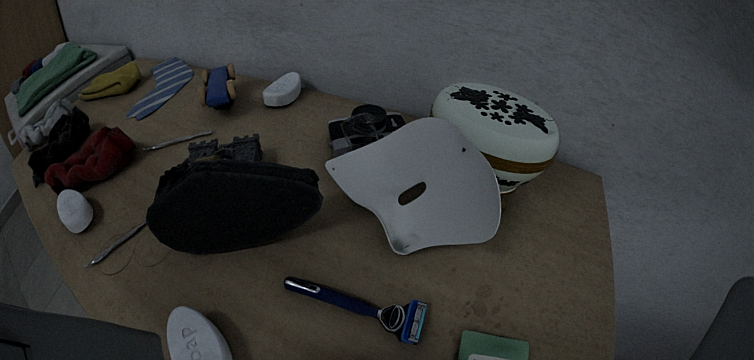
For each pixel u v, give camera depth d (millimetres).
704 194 342
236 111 512
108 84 546
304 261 318
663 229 430
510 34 368
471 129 301
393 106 533
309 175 308
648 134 352
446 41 415
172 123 490
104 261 294
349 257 324
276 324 269
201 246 304
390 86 508
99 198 362
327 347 256
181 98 550
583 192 397
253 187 273
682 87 281
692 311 501
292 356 248
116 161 389
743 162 257
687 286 469
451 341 262
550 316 273
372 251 330
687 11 215
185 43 636
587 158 431
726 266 372
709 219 357
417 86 487
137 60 718
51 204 345
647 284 530
